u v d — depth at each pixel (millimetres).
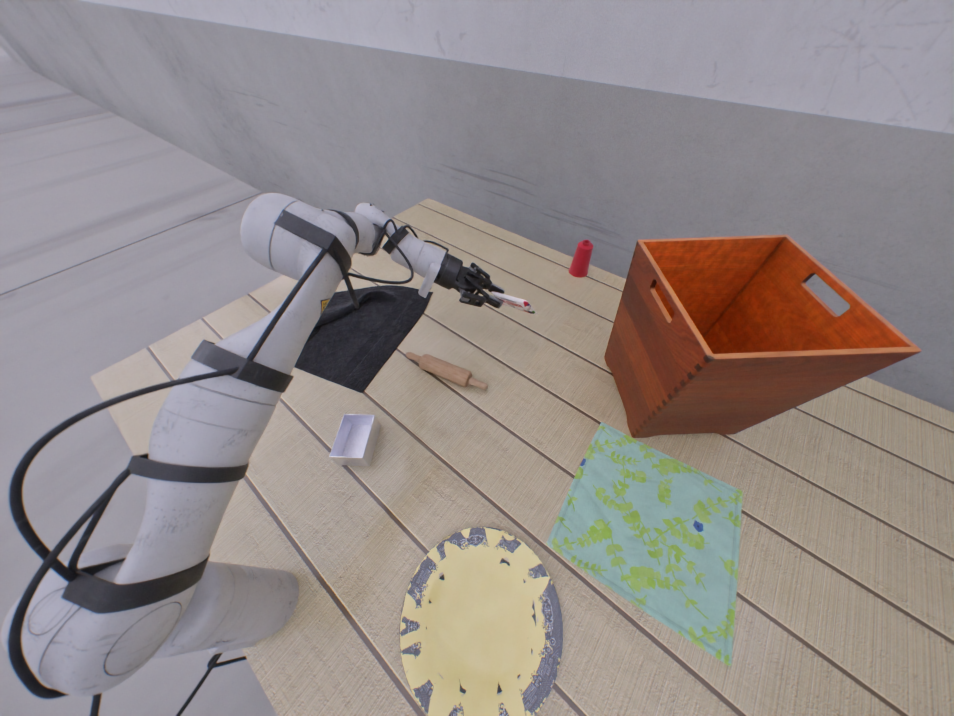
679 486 633
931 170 693
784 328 591
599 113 996
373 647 493
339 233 369
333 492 635
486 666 473
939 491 624
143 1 2238
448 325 917
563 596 528
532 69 1033
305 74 1700
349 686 467
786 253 589
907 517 596
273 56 1766
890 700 453
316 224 355
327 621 513
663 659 481
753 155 845
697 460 666
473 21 1050
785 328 589
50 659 251
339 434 666
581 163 1123
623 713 447
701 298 693
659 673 471
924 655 481
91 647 256
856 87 684
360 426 721
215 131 2903
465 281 718
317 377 809
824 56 684
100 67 3764
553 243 1411
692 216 1019
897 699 454
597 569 550
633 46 854
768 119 789
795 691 459
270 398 345
